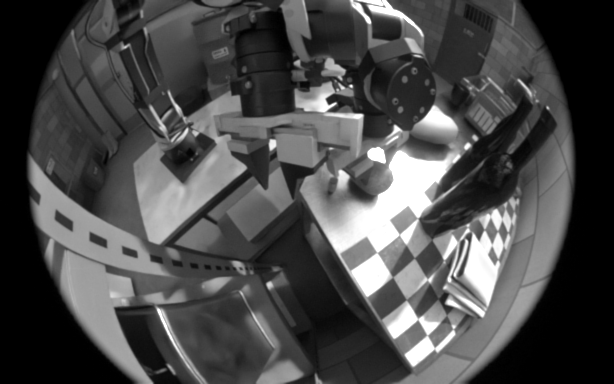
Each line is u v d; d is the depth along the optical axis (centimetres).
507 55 77.7
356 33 13.2
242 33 11.0
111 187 136.6
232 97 54.2
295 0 7.6
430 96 12.1
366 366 21.0
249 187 135.0
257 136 14.6
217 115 19.8
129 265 7.9
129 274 81.1
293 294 81.7
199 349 11.9
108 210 117.0
